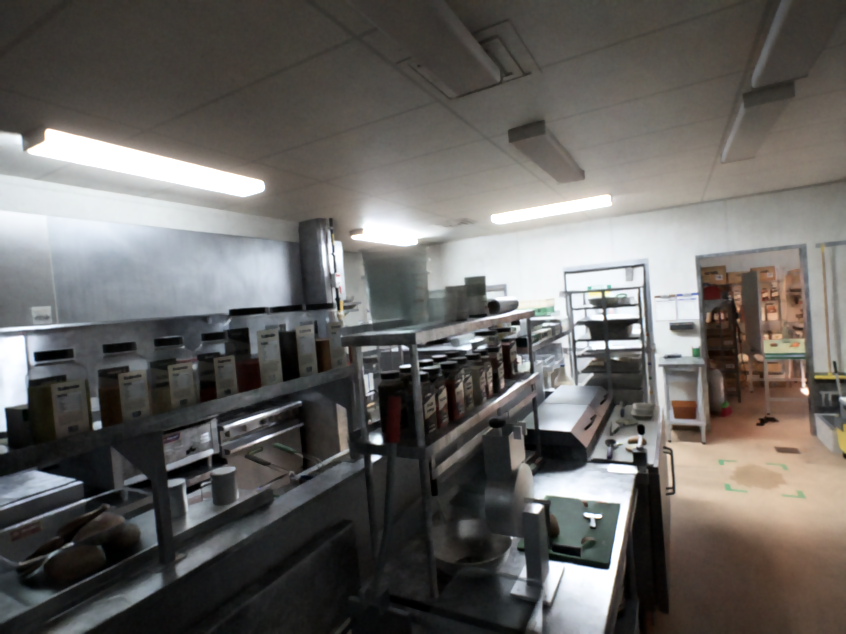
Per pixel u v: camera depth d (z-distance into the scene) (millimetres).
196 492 1432
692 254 5384
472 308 1987
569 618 1246
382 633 1062
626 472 2183
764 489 3820
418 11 1305
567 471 2266
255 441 4069
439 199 4044
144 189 3020
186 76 1683
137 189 3007
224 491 1314
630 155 3182
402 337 1340
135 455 1072
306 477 1761
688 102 2327
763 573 2746
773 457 4472
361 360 1452
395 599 1412
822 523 3234
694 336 5429
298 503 1307
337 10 1385
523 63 1796
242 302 3883
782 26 1547
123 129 2086
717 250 5263
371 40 1555
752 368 7735
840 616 2355
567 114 2350
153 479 1024
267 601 1118
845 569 2719
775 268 7497
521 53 1704
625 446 2524
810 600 2488
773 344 6249
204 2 1302
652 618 2308
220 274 3711
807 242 4873
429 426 1423
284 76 1742
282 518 1235
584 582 1394
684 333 5476
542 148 2630
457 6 1414
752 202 5078
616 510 1801
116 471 3101
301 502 1313
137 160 2305
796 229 4910
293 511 1271
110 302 2975
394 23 1351
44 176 2614
